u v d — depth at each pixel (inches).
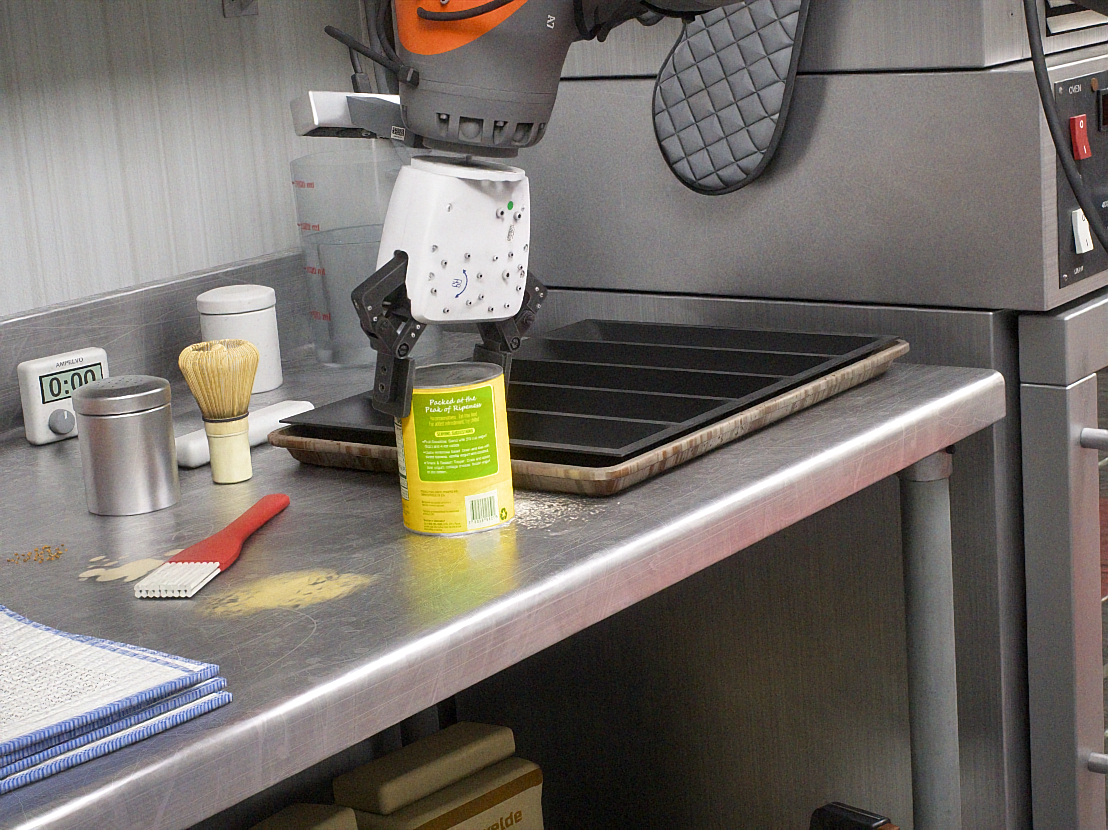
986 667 74.69
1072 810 75.22
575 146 80.55
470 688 90.27
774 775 81.44
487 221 54.90
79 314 73.28
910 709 72.28
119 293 74.70
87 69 74.85
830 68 73.17
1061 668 74.24
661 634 83.28
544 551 53.66
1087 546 73.95
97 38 75.09
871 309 74.30
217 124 79.90
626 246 80.14
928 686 71.46
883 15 71.50
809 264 75.43
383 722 46.83
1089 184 72.07
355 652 47.17
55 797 40.30
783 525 59.60
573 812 88.24
